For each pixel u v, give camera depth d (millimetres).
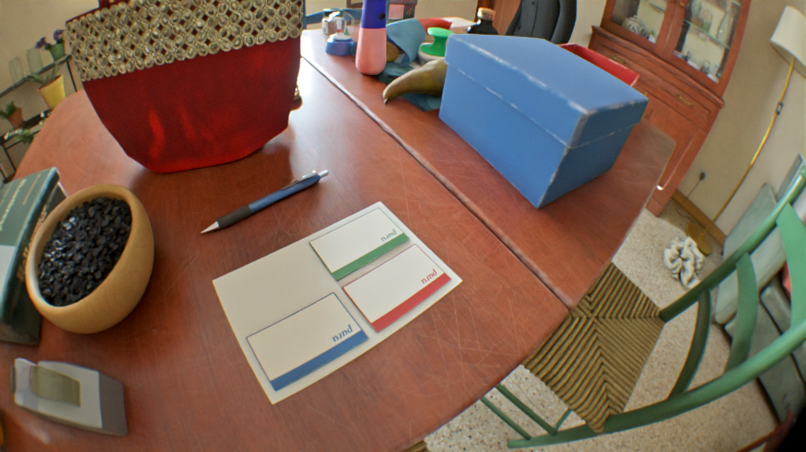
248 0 244
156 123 262
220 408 136
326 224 270
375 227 269
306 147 357
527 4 1517
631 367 380
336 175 322
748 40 694
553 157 268
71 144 328
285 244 248
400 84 455
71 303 117
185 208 265
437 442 613
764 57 613
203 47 246
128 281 148
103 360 131
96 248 156
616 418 285
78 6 973
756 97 756
